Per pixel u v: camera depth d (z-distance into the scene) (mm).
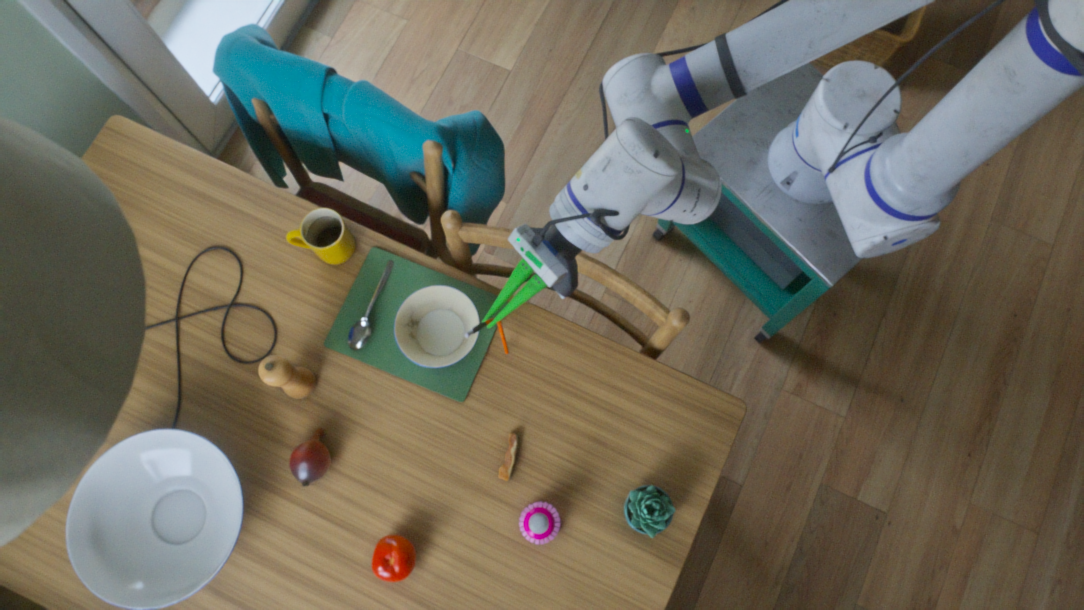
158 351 1450
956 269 2277
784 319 1978
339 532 1365
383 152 1514
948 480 2120
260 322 1464
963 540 2079
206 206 1526
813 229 1693
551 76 2447
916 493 2111
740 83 1072
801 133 1572
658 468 1392
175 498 1373
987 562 2064
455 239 1420
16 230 440
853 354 2211
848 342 2220
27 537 1364
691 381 1434
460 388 1426
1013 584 2050
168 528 1360
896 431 2154
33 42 1637
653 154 959
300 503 1378
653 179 978
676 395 1427
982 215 2321
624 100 1115
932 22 2494
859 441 2147
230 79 1516
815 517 2094
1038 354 2211
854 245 1484
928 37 2479
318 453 1342
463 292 1474
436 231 1737
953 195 1348
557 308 2249
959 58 2459
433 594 1338
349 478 1389
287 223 1516
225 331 1460
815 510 2099
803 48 1037
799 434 2152
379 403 1424
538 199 2337
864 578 2054
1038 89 1016
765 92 1781
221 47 1457
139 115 1992
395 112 1435
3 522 481
